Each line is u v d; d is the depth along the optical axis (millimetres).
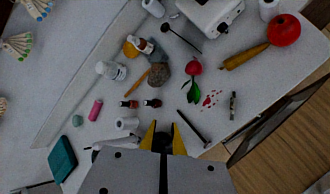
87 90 761
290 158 385
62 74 634
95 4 492
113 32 589
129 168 145
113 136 667
